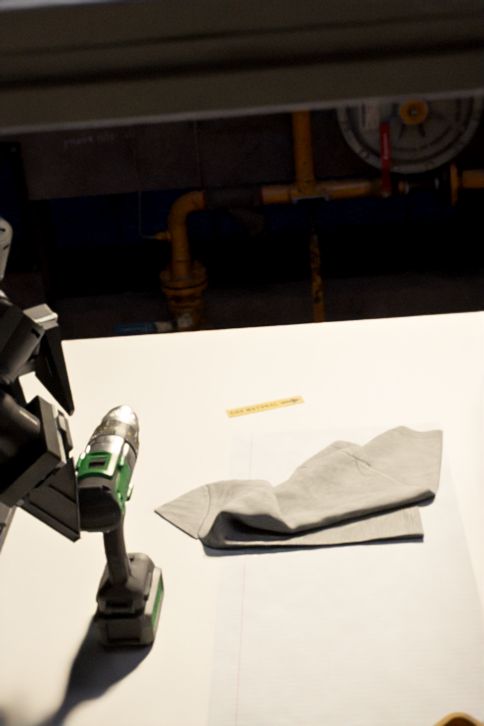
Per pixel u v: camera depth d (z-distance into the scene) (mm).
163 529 1514
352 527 1476
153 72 392
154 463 1659
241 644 1304
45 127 398
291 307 3441
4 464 1148
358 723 1183
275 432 1705
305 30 390
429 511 1496
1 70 399
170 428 1743
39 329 1135
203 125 3212
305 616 1336
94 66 397
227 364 1911
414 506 1505
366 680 1236
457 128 2939
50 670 1294
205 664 1281
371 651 1275
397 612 1328
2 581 1446
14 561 1481
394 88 388
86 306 3490
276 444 1675
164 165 3264
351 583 1382
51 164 3270
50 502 1170
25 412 1150
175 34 383
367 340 1943
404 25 388
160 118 396
